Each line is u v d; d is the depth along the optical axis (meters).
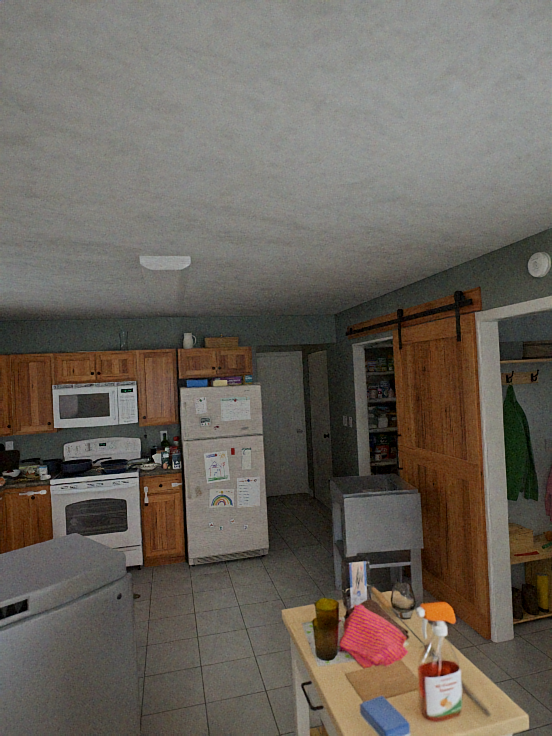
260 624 3.243
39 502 4.078
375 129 1.302
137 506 4.216
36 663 1.718
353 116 1.230
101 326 4.814
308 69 1.028
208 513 4.263
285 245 2.438
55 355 4.421
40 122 1.180
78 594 1.883
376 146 1.402
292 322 5.297
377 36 0.934
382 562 3.263
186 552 4.675
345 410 5.224
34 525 4.063
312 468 6.556
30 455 4.624
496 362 2.925
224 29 0.896
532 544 3.186
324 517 5.599
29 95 1.067
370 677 1.269
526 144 1.429
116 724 1.956
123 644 2.010
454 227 2.260
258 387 4.403
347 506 3.190
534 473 3.335
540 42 0.970
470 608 3.043
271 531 5.189
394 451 5.286
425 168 1.573
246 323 5.173
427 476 3.522
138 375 4.596
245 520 4.341
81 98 1.090
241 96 1.117
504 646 2.834
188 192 1.681
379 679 1.258
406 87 1.111
